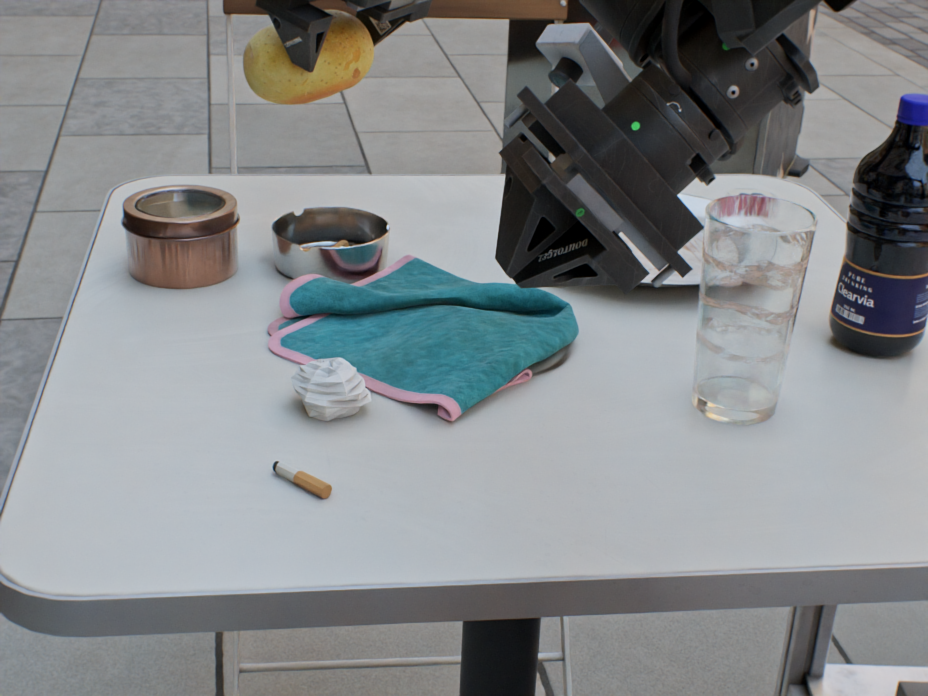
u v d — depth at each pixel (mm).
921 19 5583
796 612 1476
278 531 662
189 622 620
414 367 808
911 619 1852
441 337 830
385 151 3660
